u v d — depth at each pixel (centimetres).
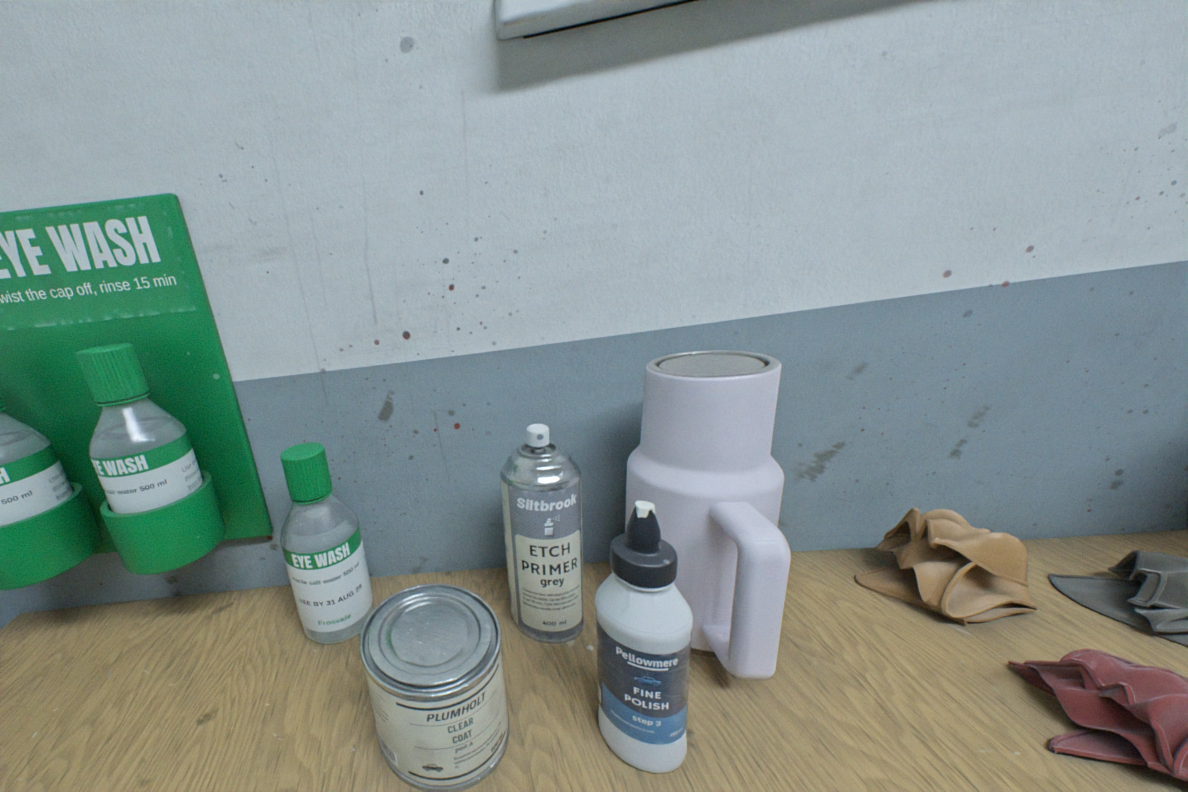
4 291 41.7
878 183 37.4
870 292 40.1
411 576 51.4
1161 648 35.6
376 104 36.6
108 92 37.3
